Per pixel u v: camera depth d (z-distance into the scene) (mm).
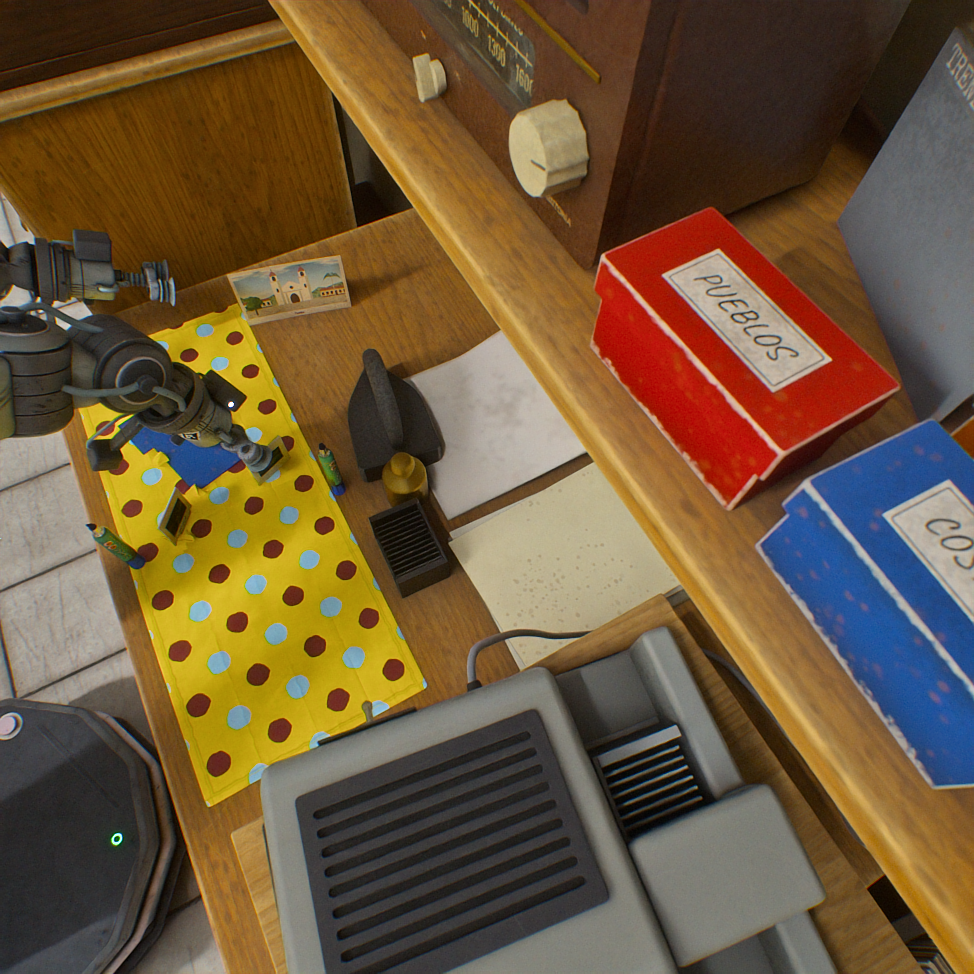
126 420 832
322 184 999
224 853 621
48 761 1177
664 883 347
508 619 708
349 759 376
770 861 352
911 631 220
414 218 1012
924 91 312
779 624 275
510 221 381
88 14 708
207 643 709
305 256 971
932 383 313
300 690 689
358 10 476
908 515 232
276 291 871
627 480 308
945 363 304
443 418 840
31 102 730
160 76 771
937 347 309
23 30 692
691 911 341
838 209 391
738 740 490
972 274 287
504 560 738
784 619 276
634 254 288
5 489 1703
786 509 254
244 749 662
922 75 398
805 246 377
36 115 749
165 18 744
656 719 451
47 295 712
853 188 400
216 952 1267
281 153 928
